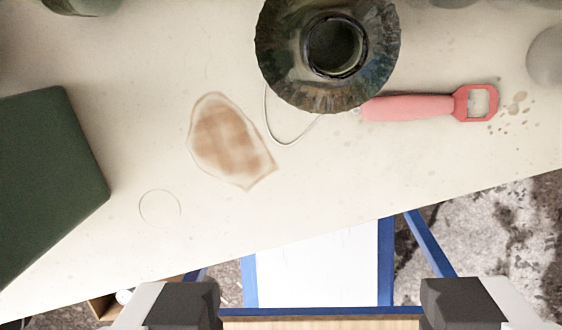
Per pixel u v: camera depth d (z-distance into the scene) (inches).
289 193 23.91
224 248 24.98
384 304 53.97
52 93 21.93
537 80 21.66
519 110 22.08
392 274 53.66
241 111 22.91
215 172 23.85
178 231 24.88
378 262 52.58
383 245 51.99
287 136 23.11
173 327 3.04
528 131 22.31
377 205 23.79
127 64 22.63
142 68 22.64
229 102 22.83
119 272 25.78
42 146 20.04
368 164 23.24
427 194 23.47
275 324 25.83
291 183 23.76
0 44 22.75
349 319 25.60
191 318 3.10
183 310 3.20
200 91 22.77
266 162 23.54
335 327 25.64
